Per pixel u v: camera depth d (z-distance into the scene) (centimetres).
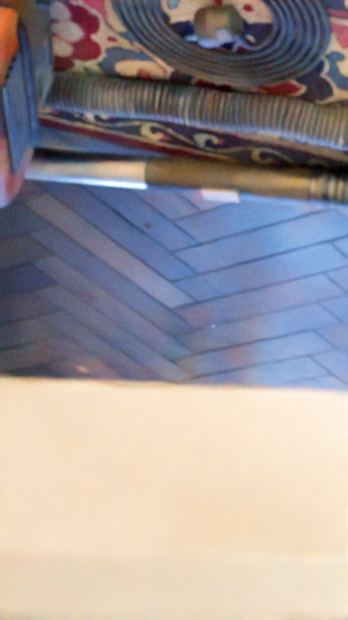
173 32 146.9
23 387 8.8
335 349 195.8
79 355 212.9
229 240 178.9
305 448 8.3
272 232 175.5
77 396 8.8
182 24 146.6
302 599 6.9
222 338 199.6
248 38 146.2
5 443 8.0
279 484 7.8
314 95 151.5
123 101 153.0
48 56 143.1
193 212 175.5
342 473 8.0
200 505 7.5
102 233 183.8
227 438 8.4
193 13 144.9
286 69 148.1
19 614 6.7
